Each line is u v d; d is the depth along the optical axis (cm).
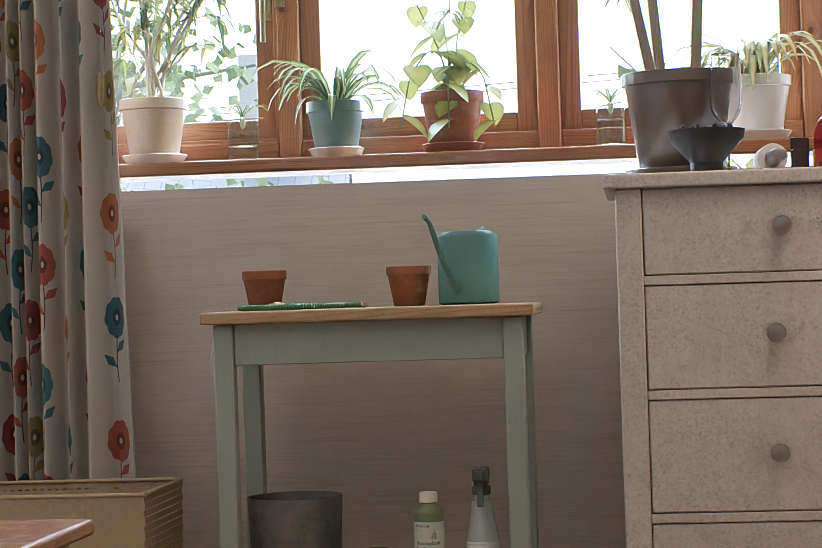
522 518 371.4
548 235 415.2
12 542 245.3
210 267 422.8
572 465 414.4
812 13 428.0
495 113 419.9
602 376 413.8
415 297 396.6
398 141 437.5
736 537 354.9
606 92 418.6
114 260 418.0
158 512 388.7
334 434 419.7
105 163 419.1
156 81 431.6
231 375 377.4
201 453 422.7
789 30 430.5
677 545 356.0
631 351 356.8
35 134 420.8
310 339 376.8
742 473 354.9
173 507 400.9
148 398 424.0
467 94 417.2
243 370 404.0
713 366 355.5
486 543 377.1
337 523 390.6
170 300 423.6
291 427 420.7
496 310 370.2
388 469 418.4
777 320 354.4
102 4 420.6
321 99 425.3
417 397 417.9
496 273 389.7
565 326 414.7
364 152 438.3
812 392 353.6
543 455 415.0
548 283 415.2
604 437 413.7
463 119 421.0
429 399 417.6
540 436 415.1
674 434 356.2
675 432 356.2
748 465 354.8
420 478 417.7
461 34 426.6
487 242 387.4
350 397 419.4
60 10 415.2
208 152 442.0
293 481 420.6
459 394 417.0
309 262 420.5
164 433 423.6
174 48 432.2
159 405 423.7
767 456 354.4
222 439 377.5
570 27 435.5
